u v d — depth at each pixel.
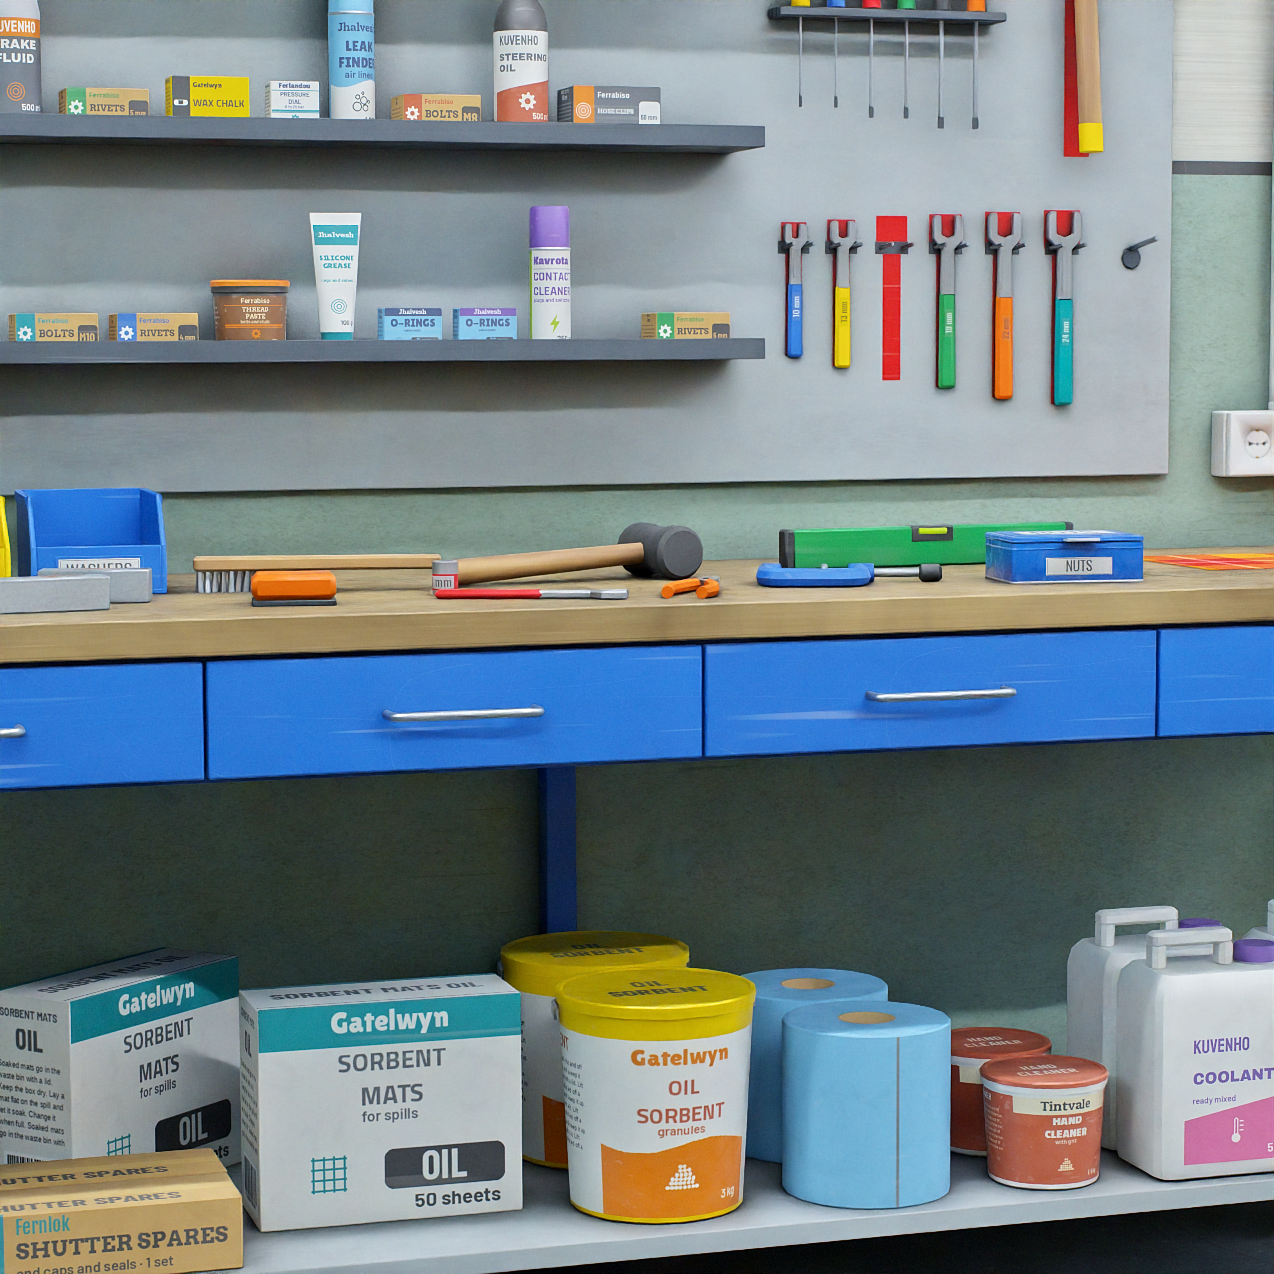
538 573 3.649
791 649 3.406
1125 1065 3.727
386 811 3.946
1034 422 4.137
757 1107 3.761
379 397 3.876
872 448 4.073
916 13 3.990
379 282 3.863
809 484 4.074
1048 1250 4.079
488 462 3.924
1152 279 4.169
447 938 3.984
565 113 3.829
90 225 3.754
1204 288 4.216
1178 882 4.282
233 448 3.828
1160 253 4.169
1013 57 4.083
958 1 4.054
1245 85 4.209
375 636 3.266
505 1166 3.545
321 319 3.744
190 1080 3.679
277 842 3.908
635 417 3.975
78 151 3.742
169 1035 3.643
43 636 3.165
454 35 3.864
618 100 3.814
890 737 3.449
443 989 3.552
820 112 4.012
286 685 3.246
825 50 4.007
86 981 3.604
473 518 3.946
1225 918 4.308
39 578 3.282
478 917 3.993
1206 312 4.220
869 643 3.432
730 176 3.984
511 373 3.923
